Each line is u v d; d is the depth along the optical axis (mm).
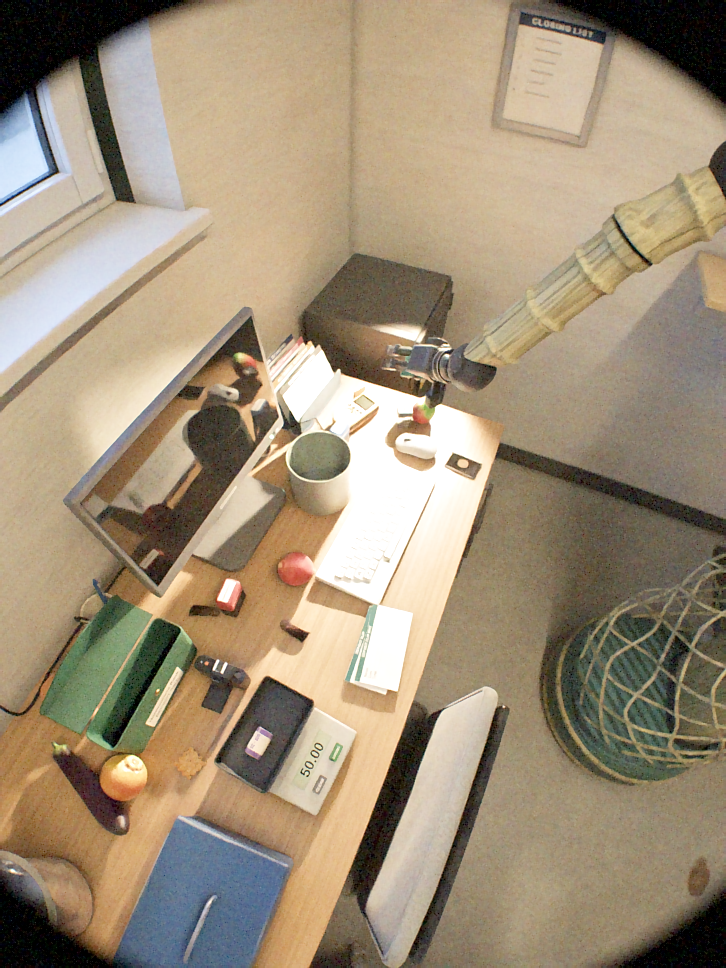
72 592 906
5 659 779
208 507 931
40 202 695
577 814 1367
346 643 929
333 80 1102
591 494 2074
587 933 1167
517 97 1077
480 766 701
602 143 1090
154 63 618
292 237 1236
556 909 1213
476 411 2009
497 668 1630
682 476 1831
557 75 999
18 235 684
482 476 1178
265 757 753
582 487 2094
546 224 1317
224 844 658
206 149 815
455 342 1778
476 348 762
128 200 856
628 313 1424
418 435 1203
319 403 1259
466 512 1115
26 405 671
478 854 1304
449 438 1247
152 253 748
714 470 1740
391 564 1017
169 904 604
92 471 645
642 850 1299
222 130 831
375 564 1008
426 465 1192
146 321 853
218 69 746
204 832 665
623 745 1290
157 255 759
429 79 1122
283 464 1178
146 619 812
